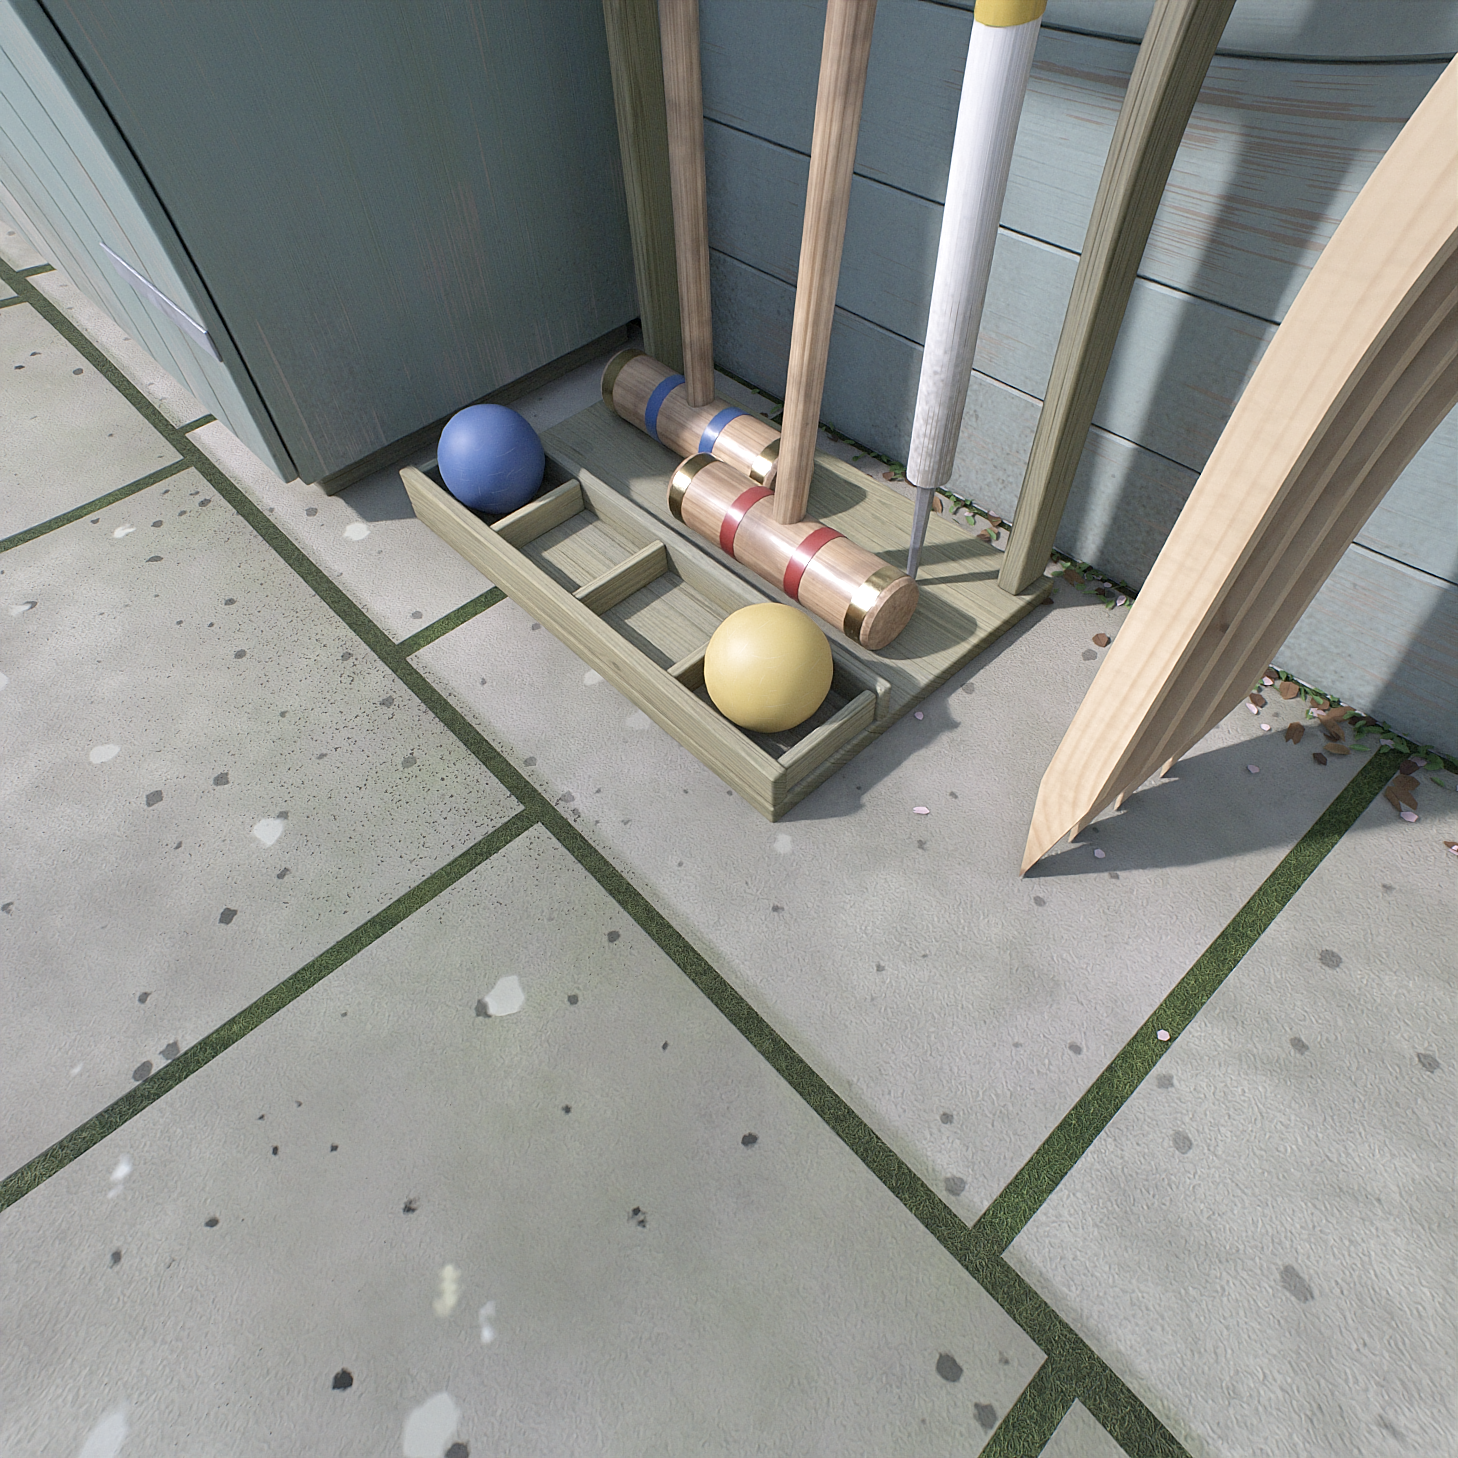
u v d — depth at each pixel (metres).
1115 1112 0.527
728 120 0.806
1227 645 0.531
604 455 0.893
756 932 0.604
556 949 0.606
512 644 0.775
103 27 0.613
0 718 0.758
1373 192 0.349
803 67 0.722
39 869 0.668
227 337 0.739
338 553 0.858
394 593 0.821
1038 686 0.714
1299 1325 0.466
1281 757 0.662
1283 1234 0.487
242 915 0.636
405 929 0.621
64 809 0.699
